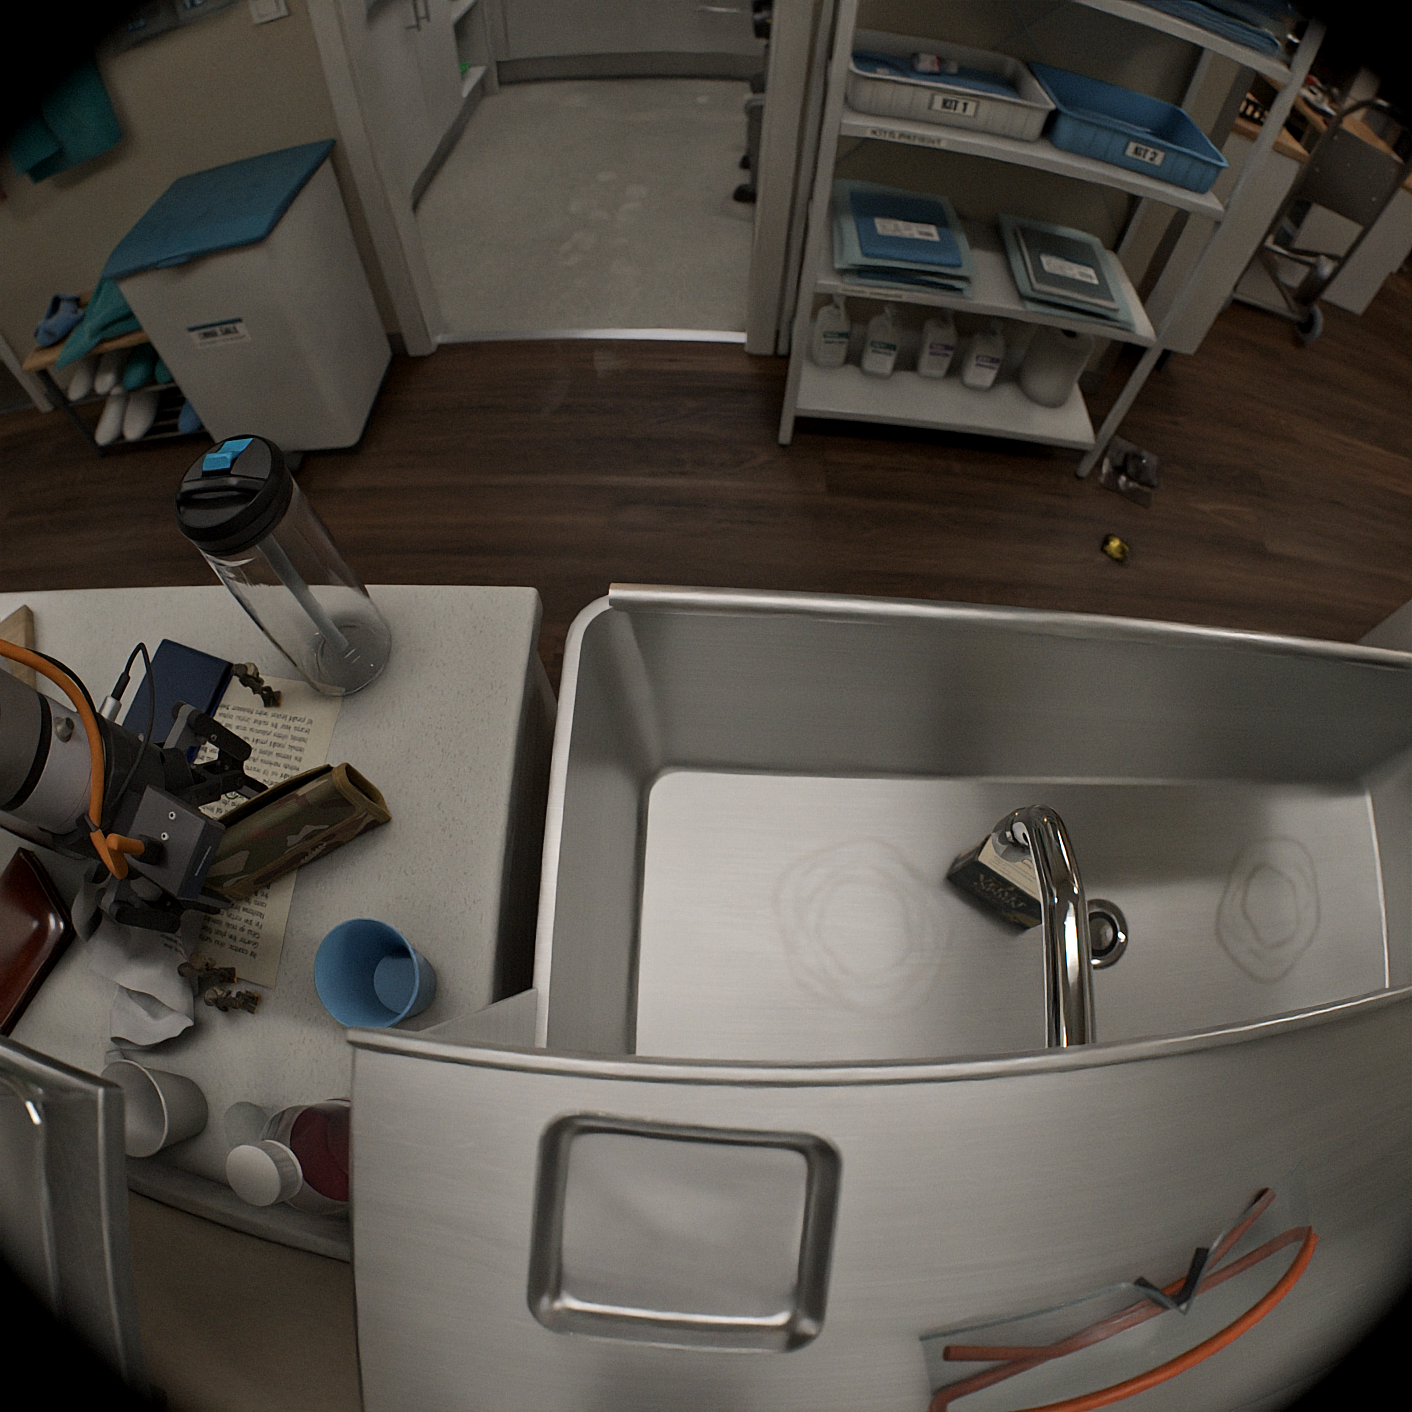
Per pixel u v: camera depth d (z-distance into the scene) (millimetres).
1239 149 1257
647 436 1813
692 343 1943
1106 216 1411
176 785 388
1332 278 1898
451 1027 314
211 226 1110
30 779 267
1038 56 1072
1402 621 1426
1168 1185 204
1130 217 1388
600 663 657
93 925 466
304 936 510
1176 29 728
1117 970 795
